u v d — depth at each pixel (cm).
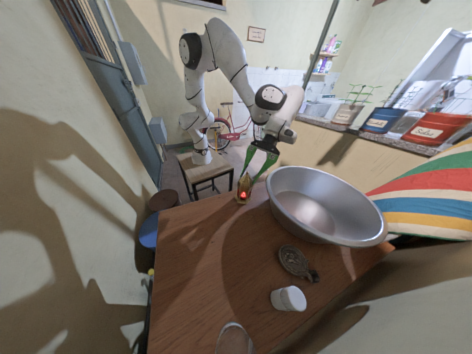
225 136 248.8
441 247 32.0
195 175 83.6
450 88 142.6
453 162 28.4
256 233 41.7
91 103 66.7
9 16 38.4
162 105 216.6
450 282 20.5
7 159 30.6
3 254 26.6
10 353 24.6
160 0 149.2
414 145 52.8
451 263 24.5
